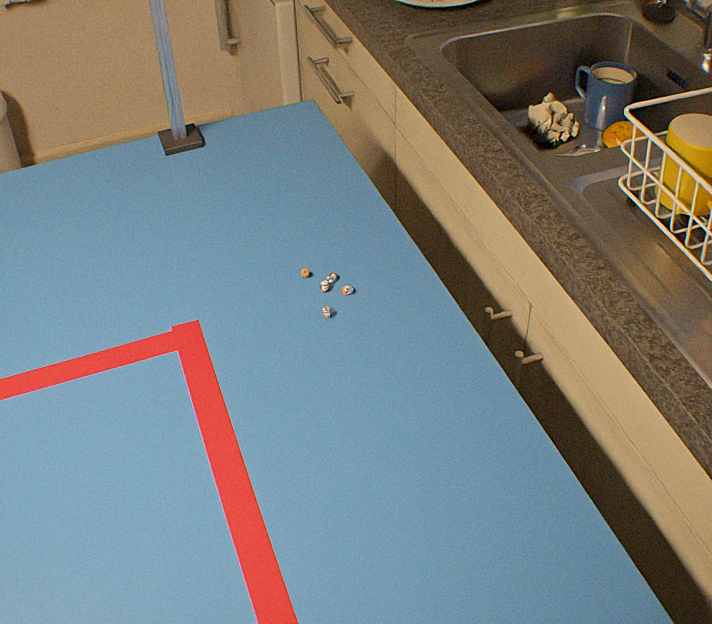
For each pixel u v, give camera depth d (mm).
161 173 1305
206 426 935
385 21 1473
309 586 785
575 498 839
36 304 1098
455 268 1448
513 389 951
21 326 1068
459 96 1262
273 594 780
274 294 1089
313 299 1079
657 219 995
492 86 1484
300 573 795
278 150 1335
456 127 1205
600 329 940
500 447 893
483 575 782
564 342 1123
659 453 950
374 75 1600
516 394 946
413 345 1011
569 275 981
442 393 953
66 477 890
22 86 2553
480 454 888
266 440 917
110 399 971
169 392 975
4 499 871
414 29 1444
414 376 975
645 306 916
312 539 823
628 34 1463
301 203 1229
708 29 1314
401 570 792
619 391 1010
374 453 897
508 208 1095
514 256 1210
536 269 1152
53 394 980
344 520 838
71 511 858
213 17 2617
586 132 1480
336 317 1053
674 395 824
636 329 894
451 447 897
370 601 770
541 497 843
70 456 911
